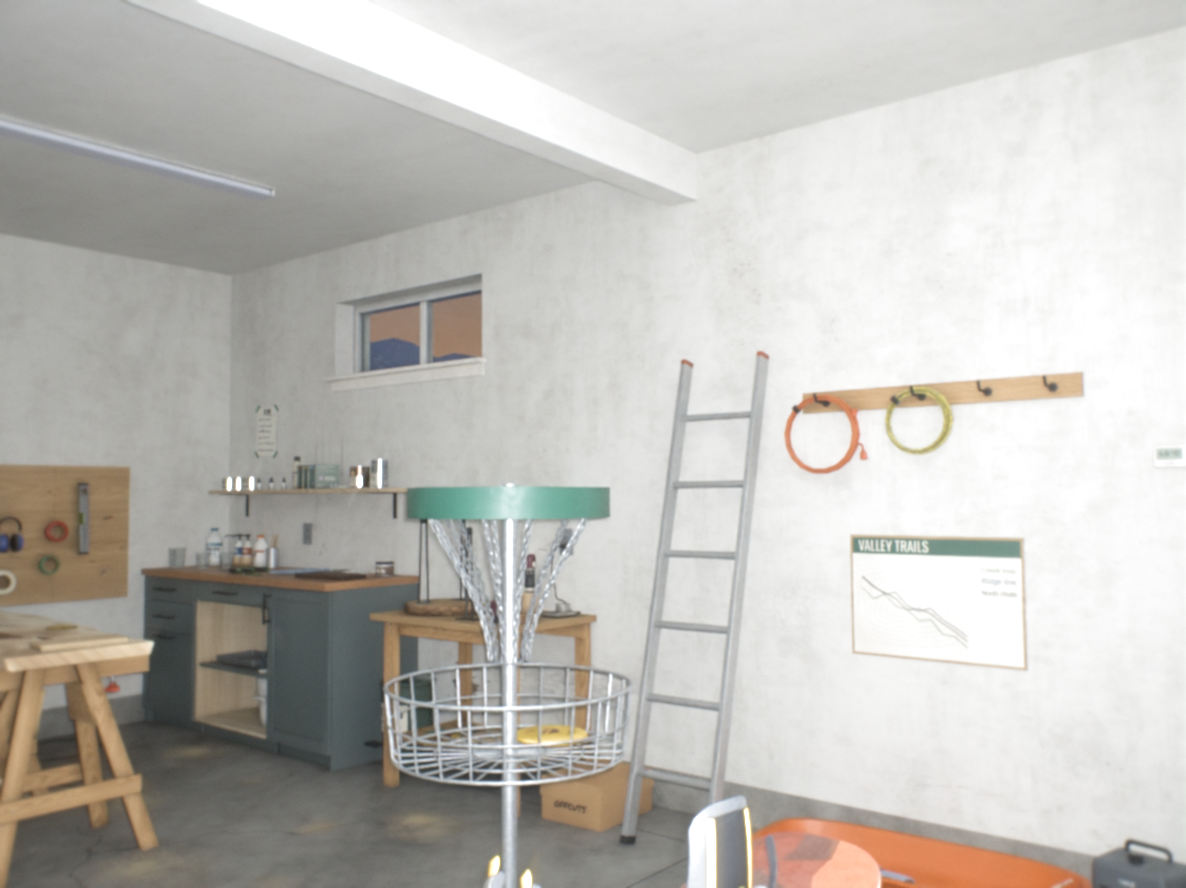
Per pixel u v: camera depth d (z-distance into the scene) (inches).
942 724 139.40
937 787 139.51
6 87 139.97
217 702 225.11
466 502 98.87
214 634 225.20
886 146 147.80
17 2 116.11
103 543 229.69
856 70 136.13
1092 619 127.92
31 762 173.21
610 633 176.65
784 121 154.50
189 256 237.88
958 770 137.79
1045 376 128.32
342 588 194.09
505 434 194.68
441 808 168.13
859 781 146.69
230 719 219.33
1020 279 135.09
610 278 179.70
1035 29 124.45
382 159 170.67
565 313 186.13
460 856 145.56
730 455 162.59
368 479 215.59
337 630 192.84
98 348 231.74
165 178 180.04
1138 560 124.89
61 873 139.90
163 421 243.01
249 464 250.16
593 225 182.67
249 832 156.63
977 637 136.61
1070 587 129.70
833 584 150.44
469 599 188.40
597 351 180.95
